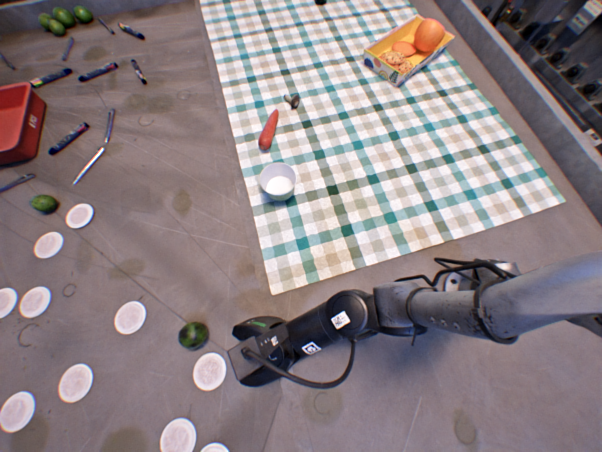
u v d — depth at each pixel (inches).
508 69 27.02
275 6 33.75
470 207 22.38
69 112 26.33
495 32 28.19
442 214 22.05
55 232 21.06
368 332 12.87
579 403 16.86
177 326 18.49
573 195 23.20
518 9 48.51
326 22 32.13
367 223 21.66
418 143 25.01
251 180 23.14
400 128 25.54
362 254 20.62
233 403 16.71
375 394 17.01
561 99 44.58
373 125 25.82
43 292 18.96
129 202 22.33
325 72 28.66
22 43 30.71
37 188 22.78
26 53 29.97
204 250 20.73
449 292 8.09
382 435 16.13
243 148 24.53
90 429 16.01
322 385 8.57
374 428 16.28
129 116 26.17
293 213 21.95
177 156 24.28
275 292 19.36
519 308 5.51
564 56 42.54
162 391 16.91
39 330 18.22
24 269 19.92
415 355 17.95
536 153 25.01
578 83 42.89
